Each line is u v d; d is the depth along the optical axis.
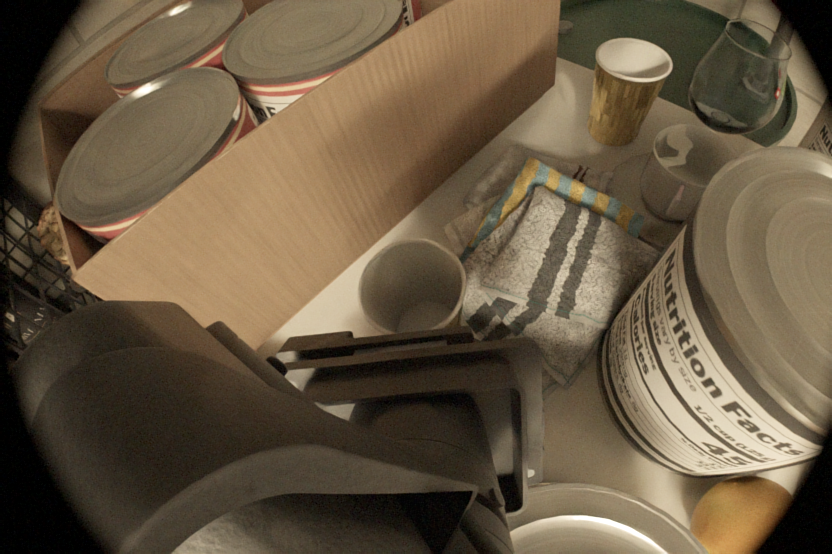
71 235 0.222
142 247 0.210
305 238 0.301
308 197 0.282
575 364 0.300
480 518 0.090
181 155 0.235
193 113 0.258
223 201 0.235
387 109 0.291
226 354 0.057
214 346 0.055
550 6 0.363
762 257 0.153
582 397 0.296
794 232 0.156
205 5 0.368
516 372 0.148
